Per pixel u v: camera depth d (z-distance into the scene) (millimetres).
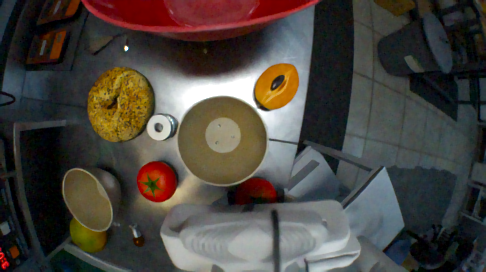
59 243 218
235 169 234
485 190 942
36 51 208
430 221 1389
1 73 162
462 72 910
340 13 1079
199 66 259
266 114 271
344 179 1202
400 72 1022
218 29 113
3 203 103
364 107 1159
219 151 268
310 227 92
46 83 240
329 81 1124
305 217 100
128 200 272
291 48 263
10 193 123
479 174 1158
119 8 156
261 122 204
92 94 216
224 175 226
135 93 221
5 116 141
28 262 185
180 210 203
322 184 922
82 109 253
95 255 279
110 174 245
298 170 1011
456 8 436
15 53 178
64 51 232
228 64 261
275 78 243
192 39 160
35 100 241
